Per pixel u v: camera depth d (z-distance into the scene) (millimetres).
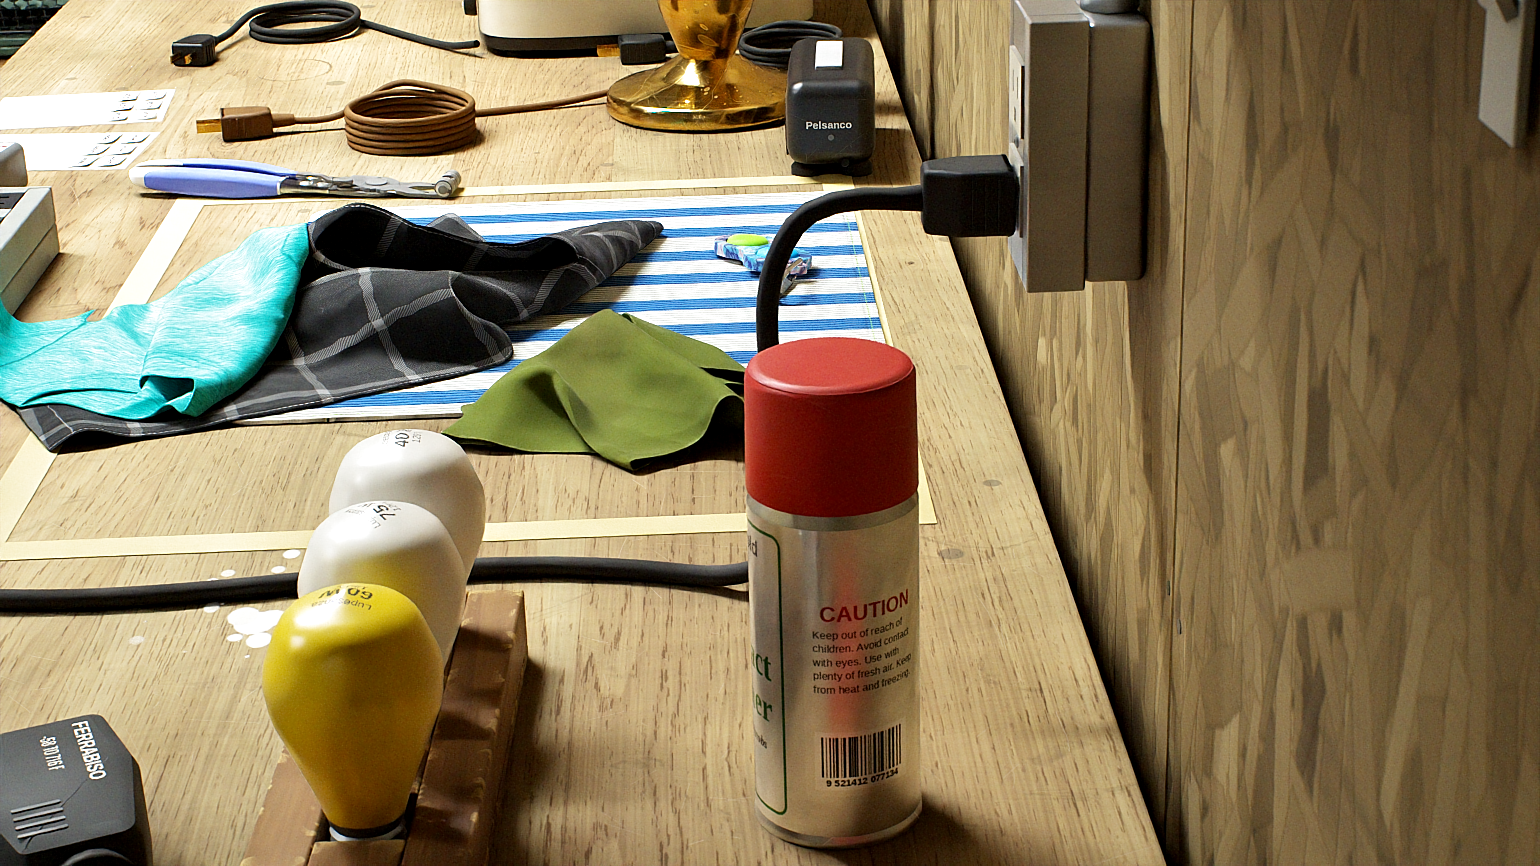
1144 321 1006
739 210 1619
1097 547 1150
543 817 925
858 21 2128
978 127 1563
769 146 1770
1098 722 981
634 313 1437
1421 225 617
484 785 889
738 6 1821
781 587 869
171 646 1063
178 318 1363
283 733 836
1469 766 595
